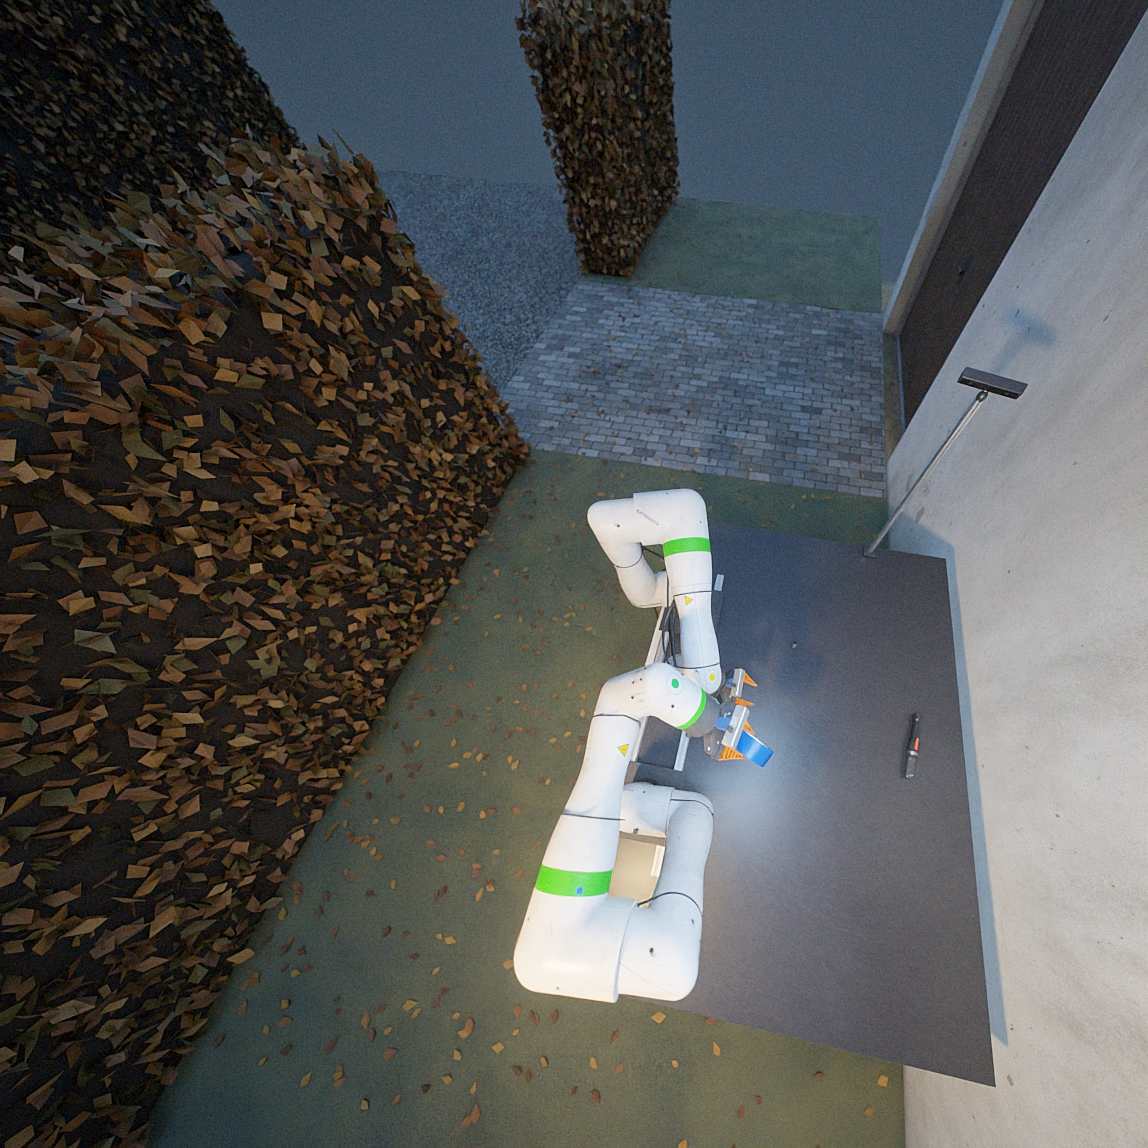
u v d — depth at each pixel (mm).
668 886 582
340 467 1619
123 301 1029
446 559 2230
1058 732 1049
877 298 3991
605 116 3137
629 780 1119
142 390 1039
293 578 1519
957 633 1604
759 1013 927
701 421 3093
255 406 1317
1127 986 789
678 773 1130
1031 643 1198
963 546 1672
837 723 1238
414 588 2089
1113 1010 806
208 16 3996
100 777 1123
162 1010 1351
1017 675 1233
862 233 4665
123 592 1104
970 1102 1129
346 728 1793
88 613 1053
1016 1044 1014
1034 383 1394
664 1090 1430
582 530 2584
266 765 1530
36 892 1047
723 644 1354
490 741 1971
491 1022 1504
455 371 2111
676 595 797
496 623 2268
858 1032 915
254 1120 1379
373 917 1643
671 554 768
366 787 1867
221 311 1195
